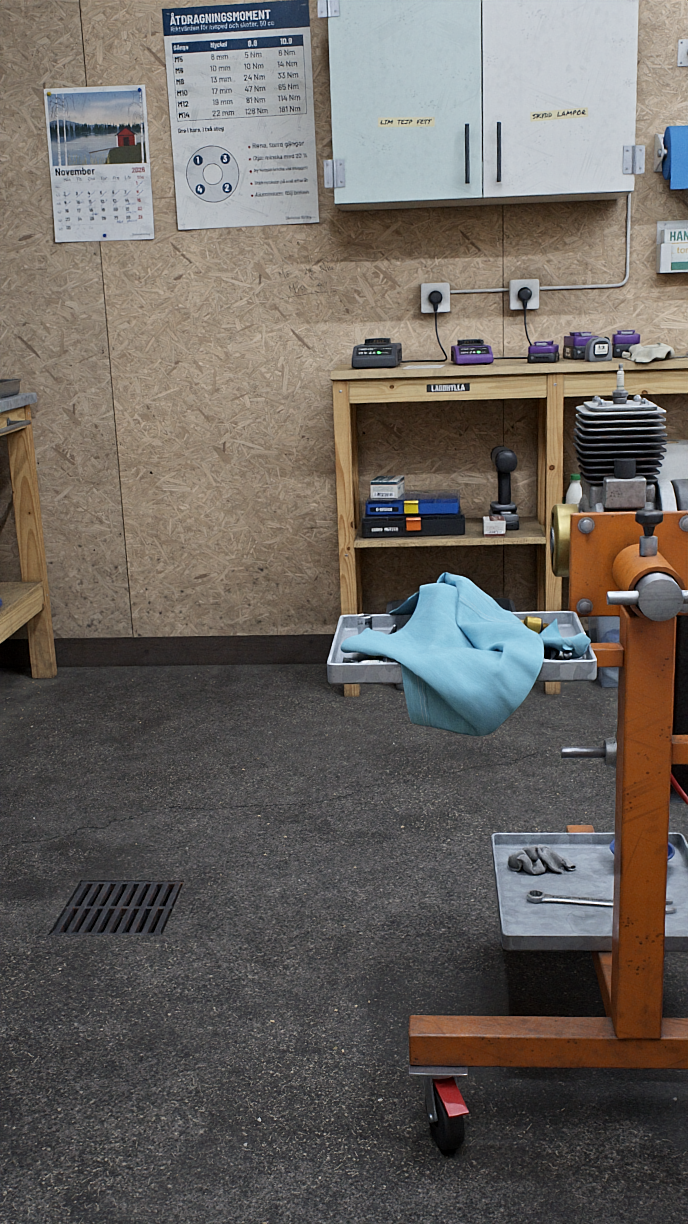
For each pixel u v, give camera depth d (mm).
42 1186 1646
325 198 3543
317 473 3756
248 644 3920
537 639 1418
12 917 2372
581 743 3155
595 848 2169
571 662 1377
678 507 1676
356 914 2333
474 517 3756
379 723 3358
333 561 3826
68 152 3558
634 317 3566
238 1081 1851
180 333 3675
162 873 2530
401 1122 1746
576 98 3157
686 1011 1984
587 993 2045
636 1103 1767
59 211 3603
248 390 3705
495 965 2140
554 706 3439
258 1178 1646
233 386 3705
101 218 3601
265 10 3421
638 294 3548
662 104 3410
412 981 2100
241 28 3438
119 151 3548
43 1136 1745
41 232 3628
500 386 3324
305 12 3415
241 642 3920
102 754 3207
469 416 3676
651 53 3379
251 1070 1876
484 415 3672
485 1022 1677
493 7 3116
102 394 3741
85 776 3063
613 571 1556
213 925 2313
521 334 3602
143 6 3443
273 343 3663
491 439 3690
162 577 3881
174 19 3445
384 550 3804
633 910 1577
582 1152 1671
